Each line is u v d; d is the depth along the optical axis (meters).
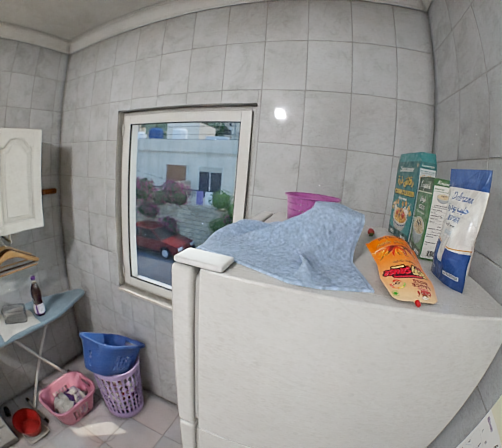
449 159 0.694
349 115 0.957
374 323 0.340
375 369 0.348
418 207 0.617
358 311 0.346
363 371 0.356
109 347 1.273
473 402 0.289
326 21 0.902
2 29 0.866
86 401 1.370
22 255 1.266
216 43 1.100
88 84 1.453
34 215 1.277
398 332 0.327
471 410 0.280
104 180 1.510
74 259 1.794
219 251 0.517
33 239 1.545
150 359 1.667
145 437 1.329
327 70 0.951
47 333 1.668
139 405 1.608
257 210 1.176
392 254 0.434
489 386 0.262
